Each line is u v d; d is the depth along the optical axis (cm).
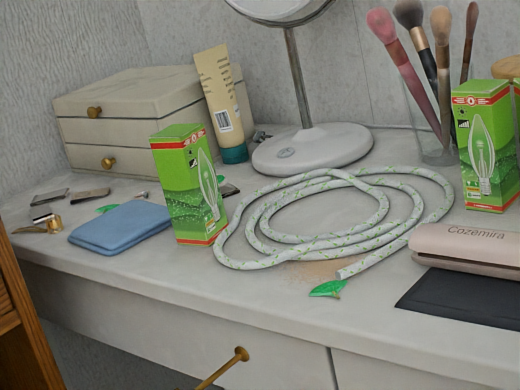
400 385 52.8
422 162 76.7
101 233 73.9
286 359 60.4
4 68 95.5
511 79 64.0
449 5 78.9
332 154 79.8
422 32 76.0
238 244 67.5
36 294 87.5
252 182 81.9
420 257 54.7
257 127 101.8
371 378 54.5
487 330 46.6
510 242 49.7
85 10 104.5
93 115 89.4
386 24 70.5
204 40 105.5
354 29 88.3
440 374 46.6
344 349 51.6
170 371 122.7
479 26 77.6
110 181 93.3
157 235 73.5
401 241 59.6
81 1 103.8
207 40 105.1
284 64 97.7
